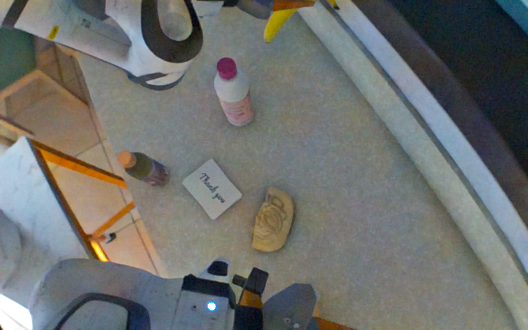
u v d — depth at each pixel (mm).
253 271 352
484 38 137
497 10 144
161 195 574
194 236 551
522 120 124
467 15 142
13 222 533
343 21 576
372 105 623
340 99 636
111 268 249
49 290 209
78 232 548
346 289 524
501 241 450
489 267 511
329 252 543
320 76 652
